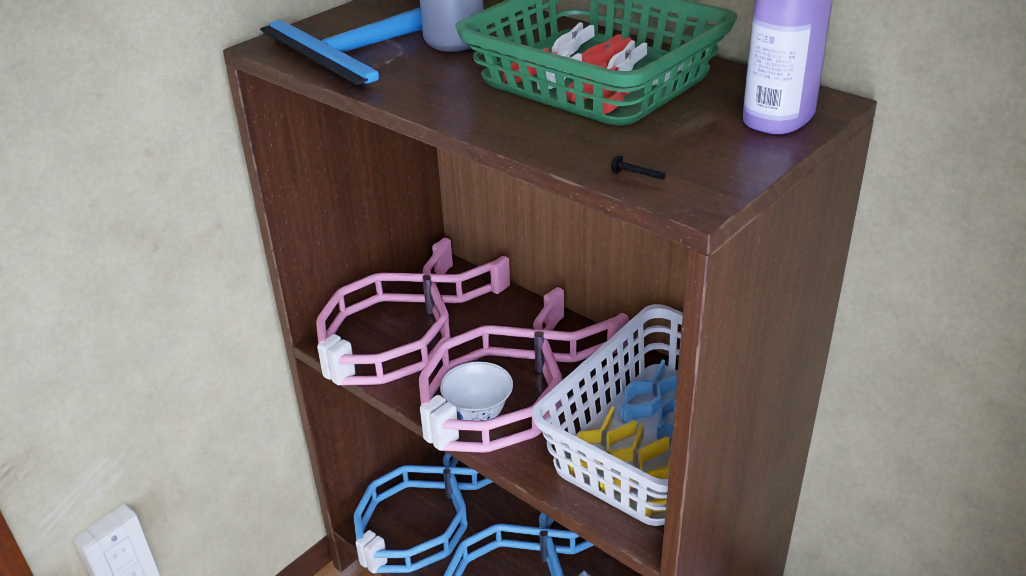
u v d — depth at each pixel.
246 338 1.242
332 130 1.183
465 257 1.413
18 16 0.880
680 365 0.796
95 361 1.080
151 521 1.229
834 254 0.950
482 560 1.419
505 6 0.954
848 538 1.189
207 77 1.059
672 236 0.736
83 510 1.140
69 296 1.026
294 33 1.028
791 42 0.786
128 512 1.172
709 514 0.946
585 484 1.032
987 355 0.948
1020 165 0.841
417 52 1.015
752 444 0.969
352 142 1.216
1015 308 0.905
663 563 0.939
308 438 1.369
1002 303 0.912
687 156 0.811
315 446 1.373
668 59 0.831
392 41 1.043
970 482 1.030
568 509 1.025
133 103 1.002
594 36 1.017
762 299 0.842
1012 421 0.962
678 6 0.947
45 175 0.956
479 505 1.506
